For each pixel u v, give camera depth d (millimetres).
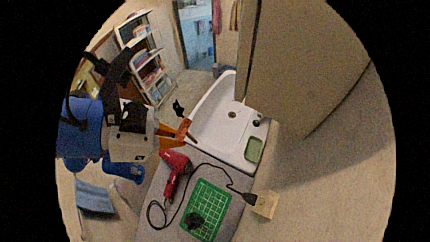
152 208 409
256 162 476
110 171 258
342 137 57
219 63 1627
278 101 124
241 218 412
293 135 208
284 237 110
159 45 957
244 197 244
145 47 736
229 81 787
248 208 378
